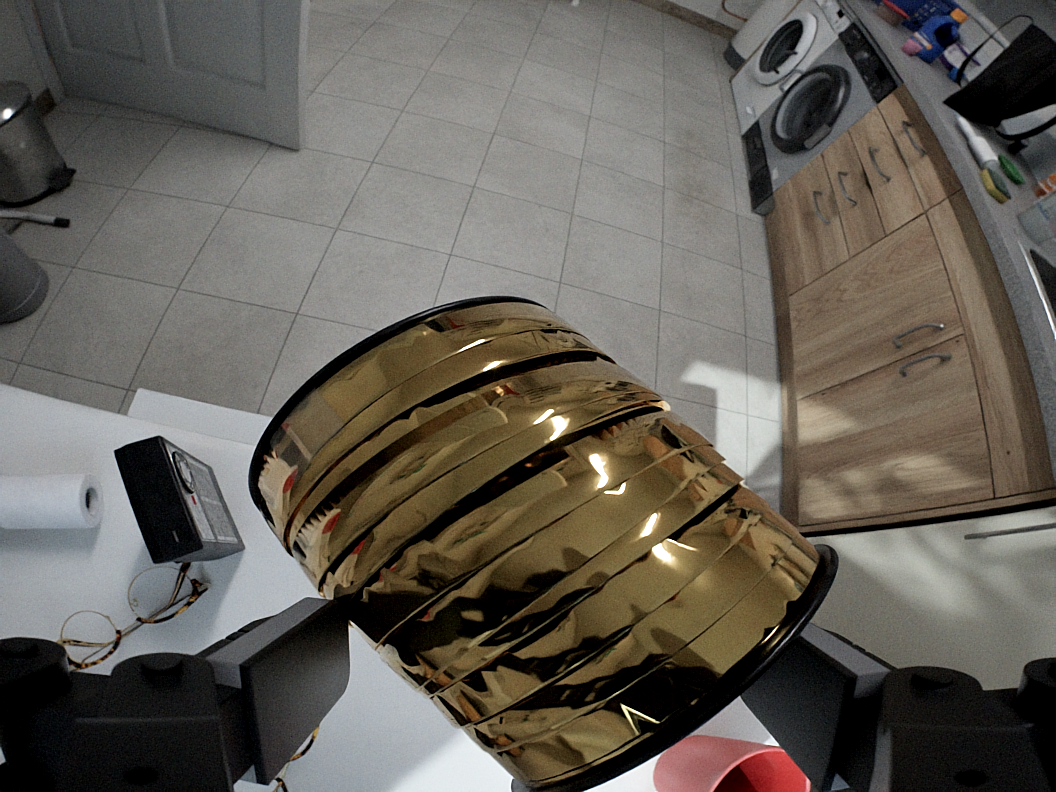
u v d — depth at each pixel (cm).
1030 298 84.2
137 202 122.4
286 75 115.8
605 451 8.3
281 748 5.8
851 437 127.6
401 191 151.8
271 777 5.4
